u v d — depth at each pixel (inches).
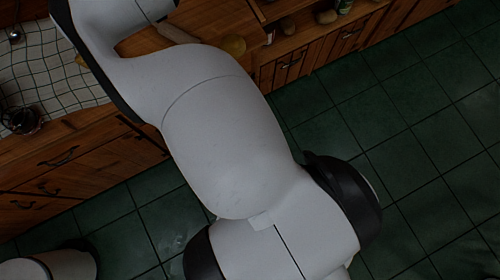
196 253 12.51
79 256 62.56
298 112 75.30
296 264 13.06
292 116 75.06
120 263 67.00
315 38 56.83
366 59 78.74
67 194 57.15
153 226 68.84
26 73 38.91
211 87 11.53
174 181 71.19
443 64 78.63
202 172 10.74
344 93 76.56
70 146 41.52
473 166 72.65
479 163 72.83
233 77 12.10
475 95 76.77
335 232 12.01
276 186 10.92
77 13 16.37
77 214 69.28
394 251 68.10
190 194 70.55
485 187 71.54
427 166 72.55
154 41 40.15
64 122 37.53
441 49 79.61
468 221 69.75
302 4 42.05
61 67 39.15
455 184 71.64
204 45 13.18
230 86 11.69
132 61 13.72
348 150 73.26
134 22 17.91
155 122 13.05
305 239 11.83
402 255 67.93
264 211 11.65
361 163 72.57
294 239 11.82
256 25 40.82
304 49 58.88
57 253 58.55
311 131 74.24
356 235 12.31
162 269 66.81
